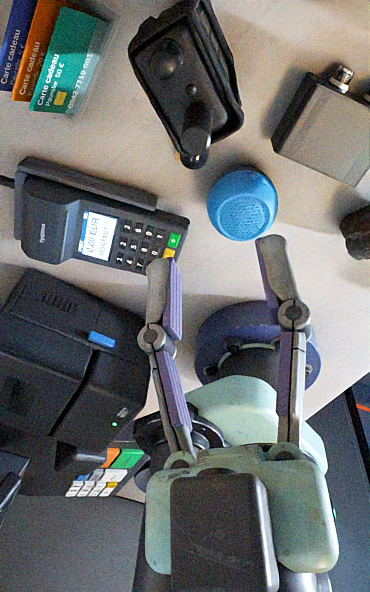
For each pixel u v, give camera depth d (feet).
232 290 1.696
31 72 1.086
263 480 0.375
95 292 1.772
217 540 0.302
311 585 0.350
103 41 1.118
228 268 1.623
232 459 0.403
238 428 1.274
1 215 1.553
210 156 1.330
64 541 2.854
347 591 3.487
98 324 1.661
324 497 0.361
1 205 1.524
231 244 1.547
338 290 1.647
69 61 1.090
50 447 2.224
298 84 1.169
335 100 1.074
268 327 1.606
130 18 1.100
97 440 1.702
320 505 0.354
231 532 0.302
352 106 1.079
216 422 1.263
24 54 1.032
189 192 1.421
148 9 1.083
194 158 1.111
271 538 0.327
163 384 0.491
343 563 3.652
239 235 1.278
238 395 1.229
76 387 1.462
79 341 1.565
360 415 5.282
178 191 1.422
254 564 0.287
